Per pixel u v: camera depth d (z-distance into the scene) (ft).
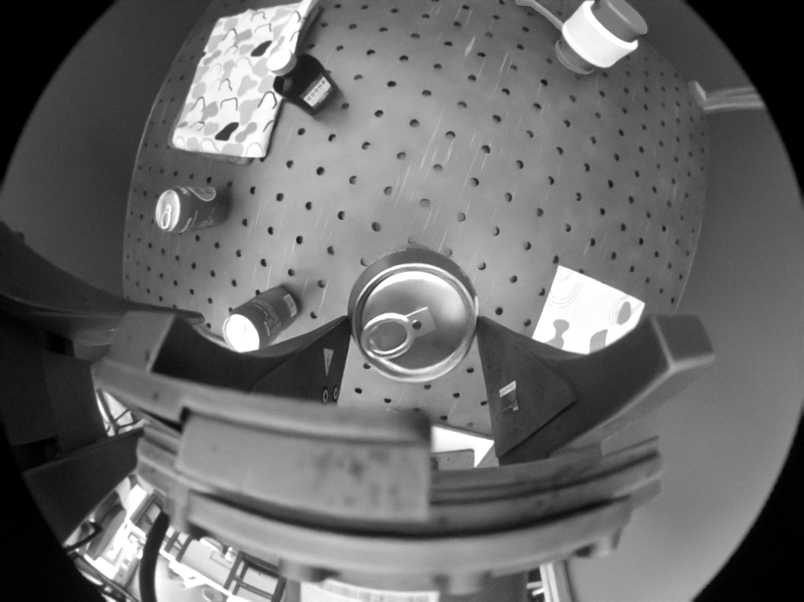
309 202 1.267
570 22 0.591
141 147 1.148
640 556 0.596
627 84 0.846
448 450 1.561
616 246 1.170
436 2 0.836
